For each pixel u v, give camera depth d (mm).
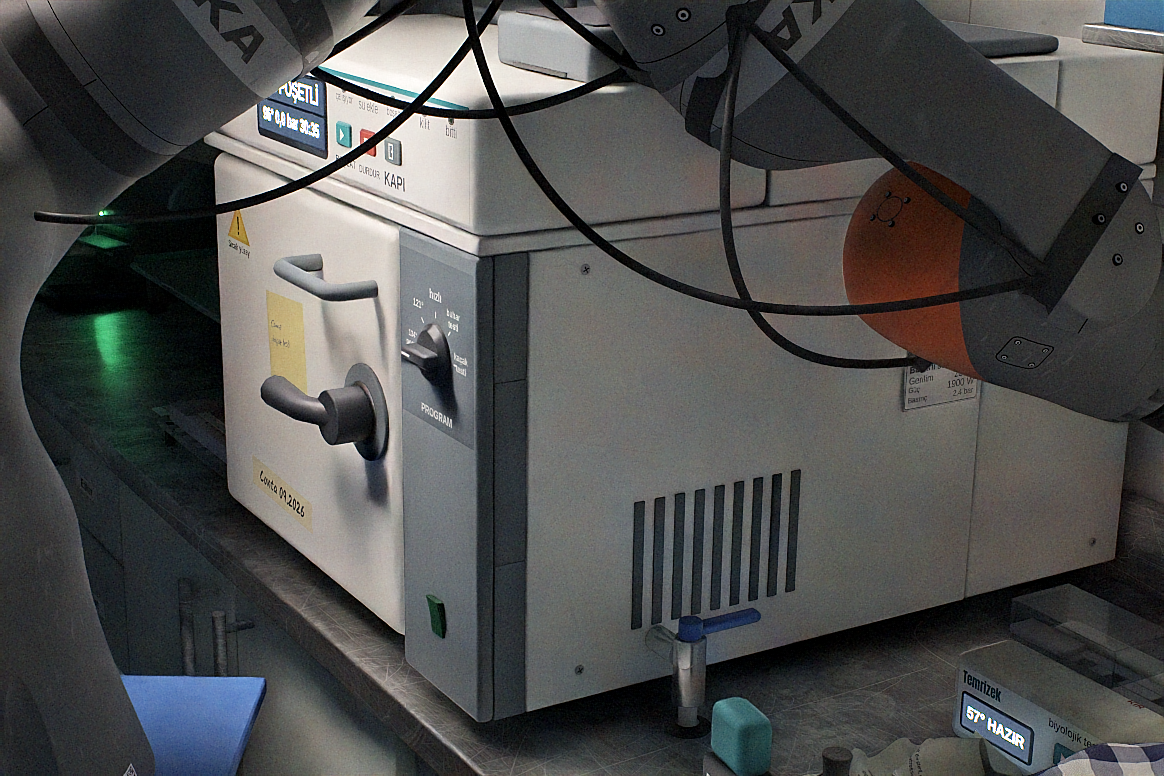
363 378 1270
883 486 1332
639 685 1301
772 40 976
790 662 1340
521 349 1144
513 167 1107
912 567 1368
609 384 1184
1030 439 1399
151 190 2444
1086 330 1019
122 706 1141
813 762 1198
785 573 1304
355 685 1335
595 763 1192
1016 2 1529
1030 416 1393
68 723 1083
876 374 1301
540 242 1131
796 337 1255
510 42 1213
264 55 993
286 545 1543
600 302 1165
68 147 1051
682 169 1171
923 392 1328
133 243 2390
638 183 1157
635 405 1199
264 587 1470
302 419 1280
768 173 1210
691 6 978
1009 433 1385
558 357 1159
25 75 1017
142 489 1714
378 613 1316
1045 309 1007
